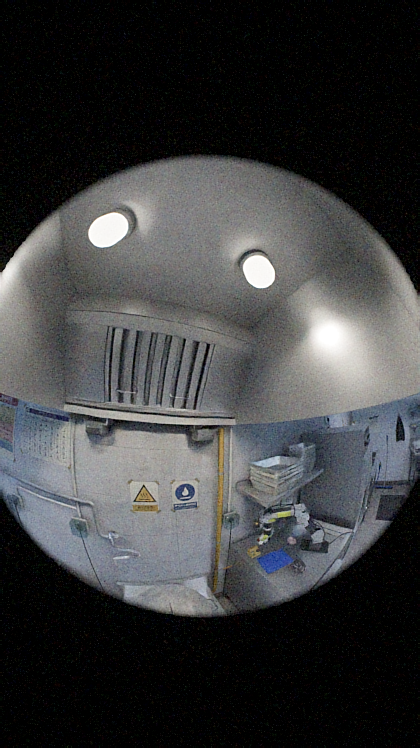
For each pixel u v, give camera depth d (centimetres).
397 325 11.1
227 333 64.4
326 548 27.7
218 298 55.2
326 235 17.2
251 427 95.6
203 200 16.2
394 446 103.1
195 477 71.4
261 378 65.1
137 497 55.5
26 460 30.7
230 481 76.5
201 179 9.6
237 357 71.1
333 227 13.2
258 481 70.7
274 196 11.8
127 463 60.0
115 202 11.5
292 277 38.8
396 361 12.9
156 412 66.7
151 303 53.0
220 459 74.1
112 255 29.4
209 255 35.2
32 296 15.8
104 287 42.2
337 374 30.7
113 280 40.1
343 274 23.0
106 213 13.1
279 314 55.1
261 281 34.0
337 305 28.5
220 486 68.8
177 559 46.0
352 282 20.9
